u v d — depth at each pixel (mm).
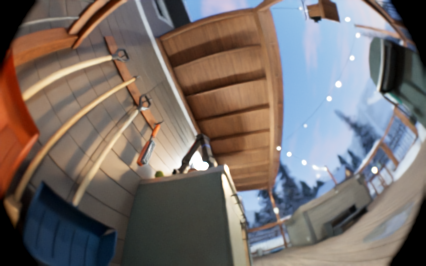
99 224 267
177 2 2508
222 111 2599
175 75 2164
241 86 2213
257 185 4554
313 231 1383
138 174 748
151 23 1420
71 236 135
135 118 879
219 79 2168
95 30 427
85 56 403
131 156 737
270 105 2207
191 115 2458
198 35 1672
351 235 482
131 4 816
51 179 179
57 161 233
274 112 2159
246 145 3169
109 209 420
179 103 2050
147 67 1204
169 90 1739
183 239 394
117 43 699
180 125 1839
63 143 282
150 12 1393
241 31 1571
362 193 1235
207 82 2223
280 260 1159
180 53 1889
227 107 2529
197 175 659
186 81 2234
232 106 2503
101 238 254
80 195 268
